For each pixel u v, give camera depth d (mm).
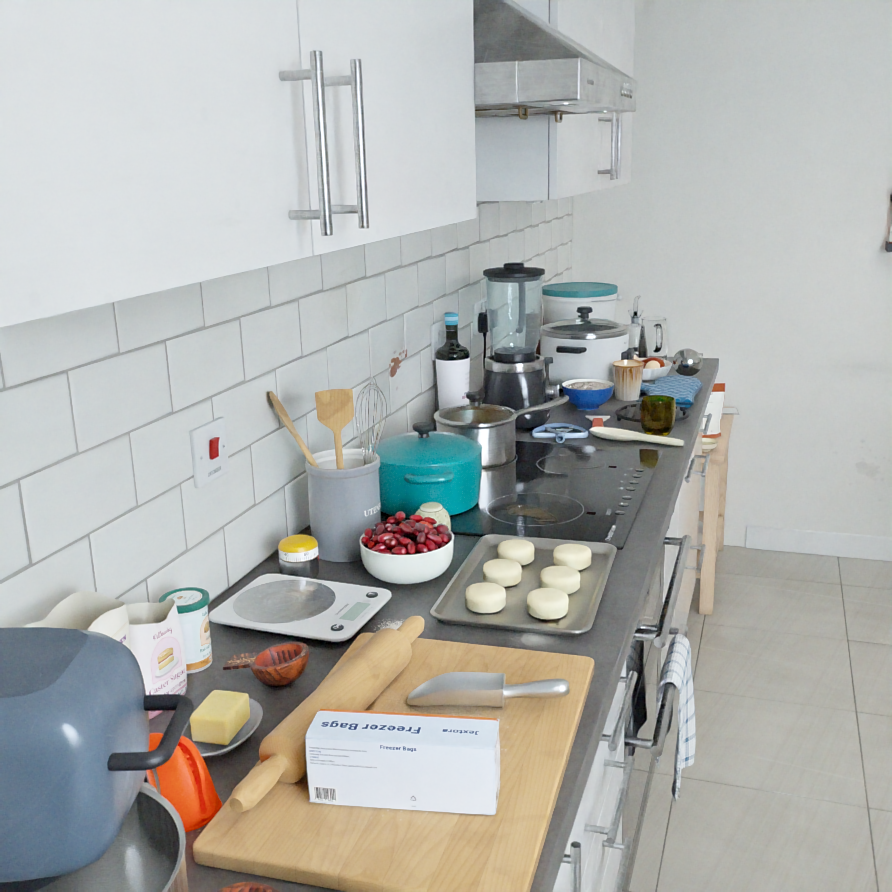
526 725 1140
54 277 678
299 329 1741
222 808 1010
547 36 1524
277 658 1303
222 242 877
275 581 1539
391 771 987
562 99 1507
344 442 1953
